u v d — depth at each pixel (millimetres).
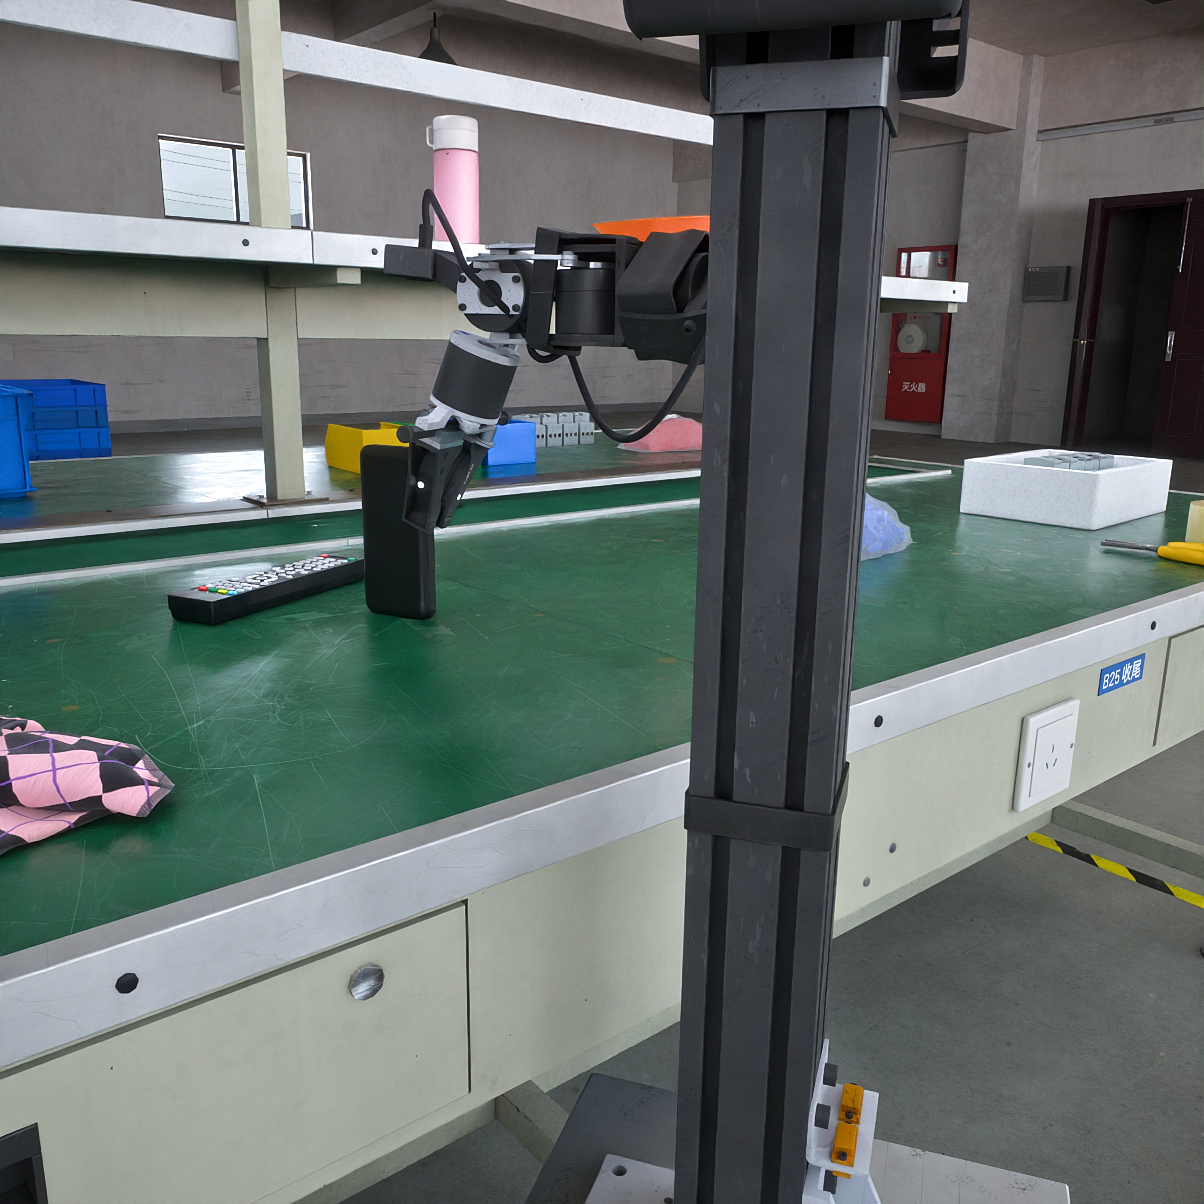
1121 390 11674
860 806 765
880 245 430
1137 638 966
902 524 1404
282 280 1322
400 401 12069
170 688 715
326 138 10947
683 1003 481
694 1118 493
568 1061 1250
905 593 1020
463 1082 569
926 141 11079
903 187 11474
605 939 621
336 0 8314
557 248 749
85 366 9922
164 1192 468
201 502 1409
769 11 344
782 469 413
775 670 432
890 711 730
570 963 606
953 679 775
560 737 640
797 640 436
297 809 538
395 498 876
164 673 746
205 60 10068
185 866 479
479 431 831
